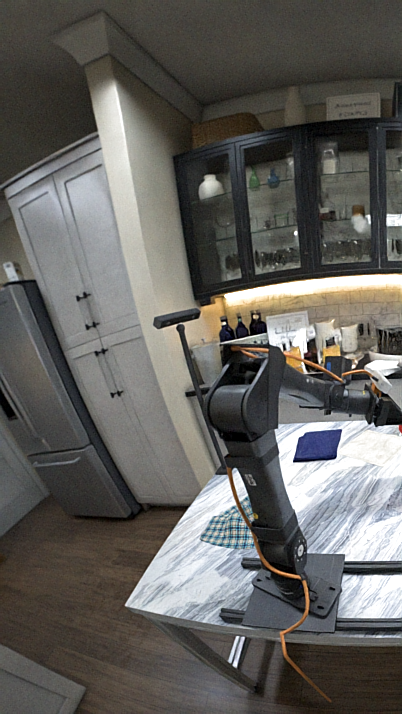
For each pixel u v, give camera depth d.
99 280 0.879
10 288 0.674
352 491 0.849
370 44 0.570
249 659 1.060
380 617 0.527
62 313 0.921
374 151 0.893
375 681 1.025
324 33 0.500
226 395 0.317
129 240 0.776
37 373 0.957
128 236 0.764
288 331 1.548
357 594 0.569
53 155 0.481
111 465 1.528
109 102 0.422
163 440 1.474
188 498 1.748
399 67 0.704
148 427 1.412
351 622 0.500
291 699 0.939
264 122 0.900
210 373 1.346
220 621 0.494
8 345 0.824
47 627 0.941
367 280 1.543
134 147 0.572
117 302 0.967
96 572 1.316
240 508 0.410
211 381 1.375
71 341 1.017
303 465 0.967
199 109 0.750
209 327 1.438
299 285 1.531
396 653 1.128
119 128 0.490
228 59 0.532
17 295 0.715
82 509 1.605
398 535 0.707
